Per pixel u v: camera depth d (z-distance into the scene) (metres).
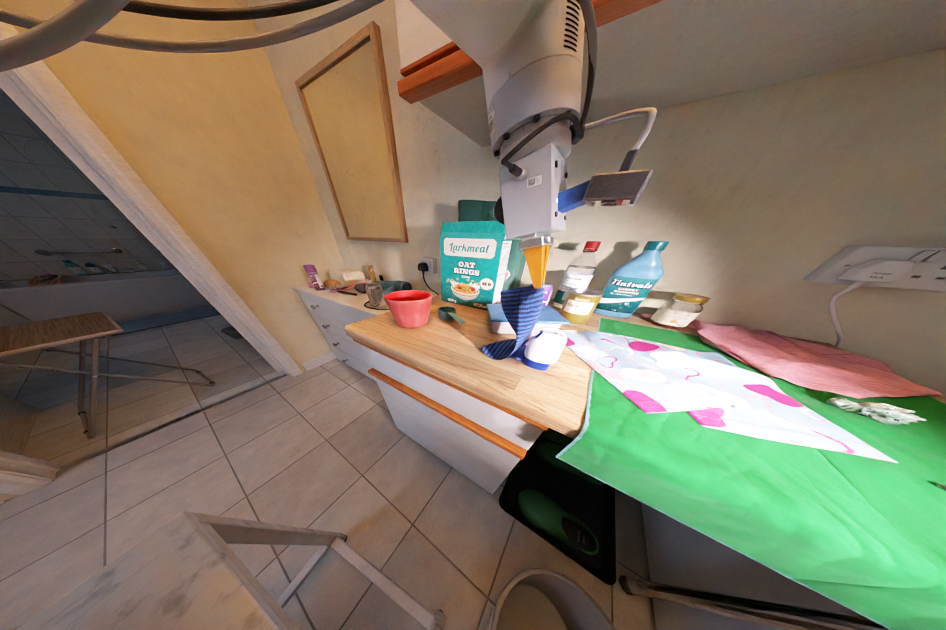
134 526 0.675
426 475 0.837
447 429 0.543
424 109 0.602
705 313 0.524
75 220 2.058
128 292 2.120
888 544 0.145
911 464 0.200
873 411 0.247
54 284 1.811
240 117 0.791
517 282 0.651
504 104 0.160
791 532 0.163
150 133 0.666
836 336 0.433
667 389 0.282
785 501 0.168
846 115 0.309
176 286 2.353
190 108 0.702
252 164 0.864
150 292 2.228
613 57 0.282
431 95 0.350
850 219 0.353
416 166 0.713
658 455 0.203
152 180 0.702
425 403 0.485
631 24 0.239
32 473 0.757
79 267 2.145
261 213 0.946
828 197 0.353
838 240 0.370
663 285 0.538
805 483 0.182
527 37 0.136
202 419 1.061
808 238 0.385
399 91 0.349
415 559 0.620
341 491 0.779
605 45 0.265
